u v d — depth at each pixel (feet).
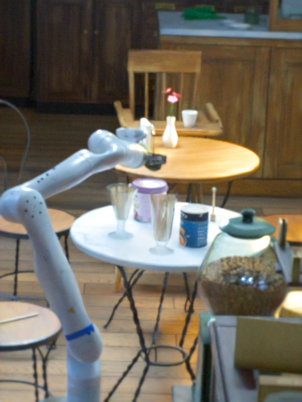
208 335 7.797
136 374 14.488
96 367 10.632
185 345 15.367
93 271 17.842
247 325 6.361
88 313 16.274
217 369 6.524
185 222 11.468
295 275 5.967
